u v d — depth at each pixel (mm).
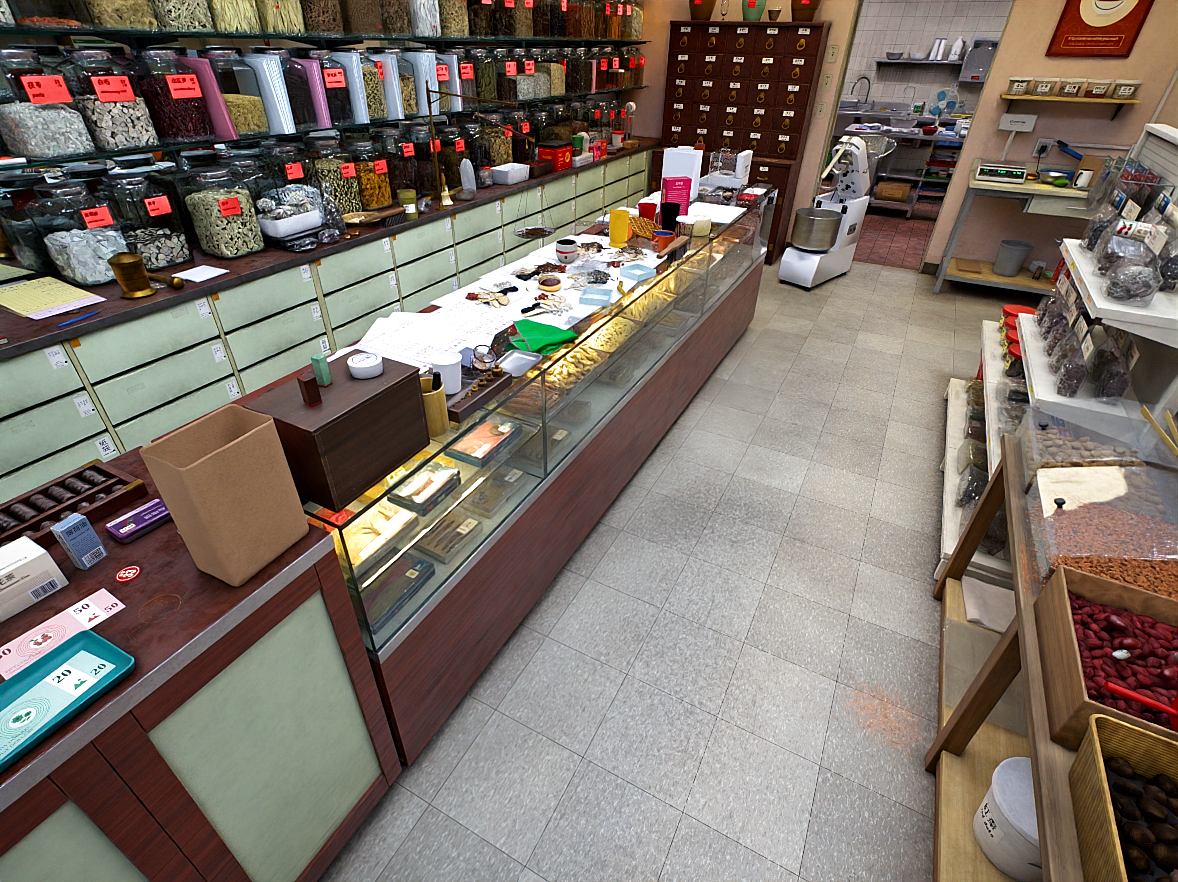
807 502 2678
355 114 2982
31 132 1931
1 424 1852
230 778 1068
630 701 1859
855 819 1595
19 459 1916
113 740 841
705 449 3007
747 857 1515
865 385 3603
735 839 1548
